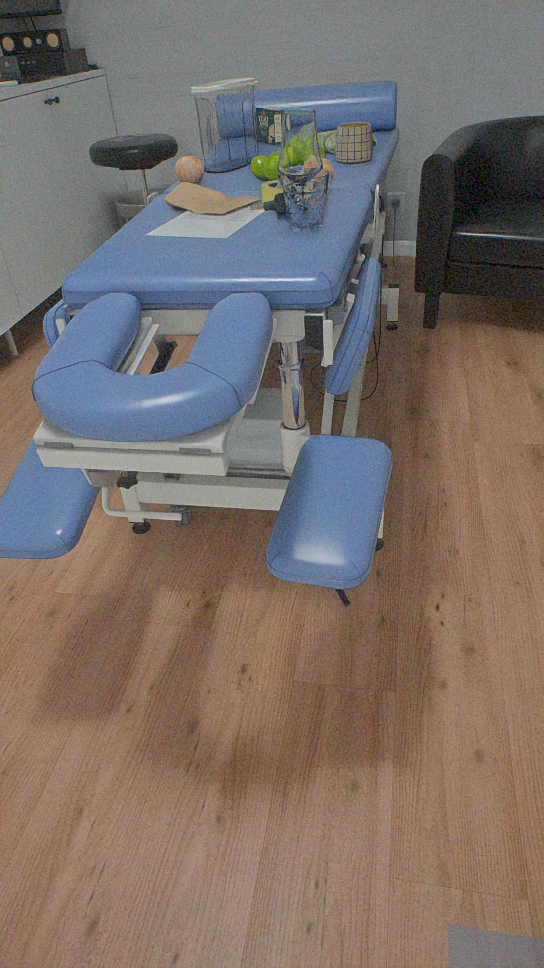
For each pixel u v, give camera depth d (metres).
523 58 2.445
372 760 1.083
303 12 2.699
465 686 1.186
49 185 2.543
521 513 1.565
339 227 1.161
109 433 0.770
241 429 1.478
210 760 1.103
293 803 1.033
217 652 1.288
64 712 1.200
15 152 2.313
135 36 2.860
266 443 1.463
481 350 2.291
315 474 1.018
